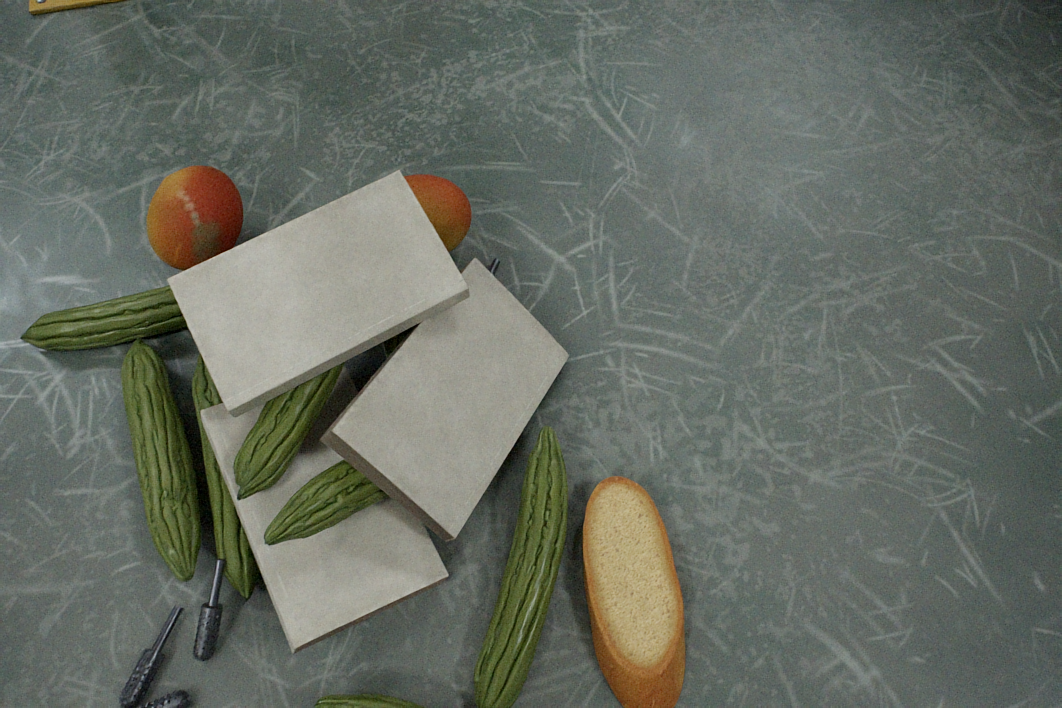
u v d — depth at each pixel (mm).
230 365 473
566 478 508
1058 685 483
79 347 566
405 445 469
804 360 584
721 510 532
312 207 644
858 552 519
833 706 477
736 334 593
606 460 547
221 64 716
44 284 608
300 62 718
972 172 666
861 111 697
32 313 596
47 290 605
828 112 696
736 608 503
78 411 560
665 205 648
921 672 486
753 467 546
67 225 633
